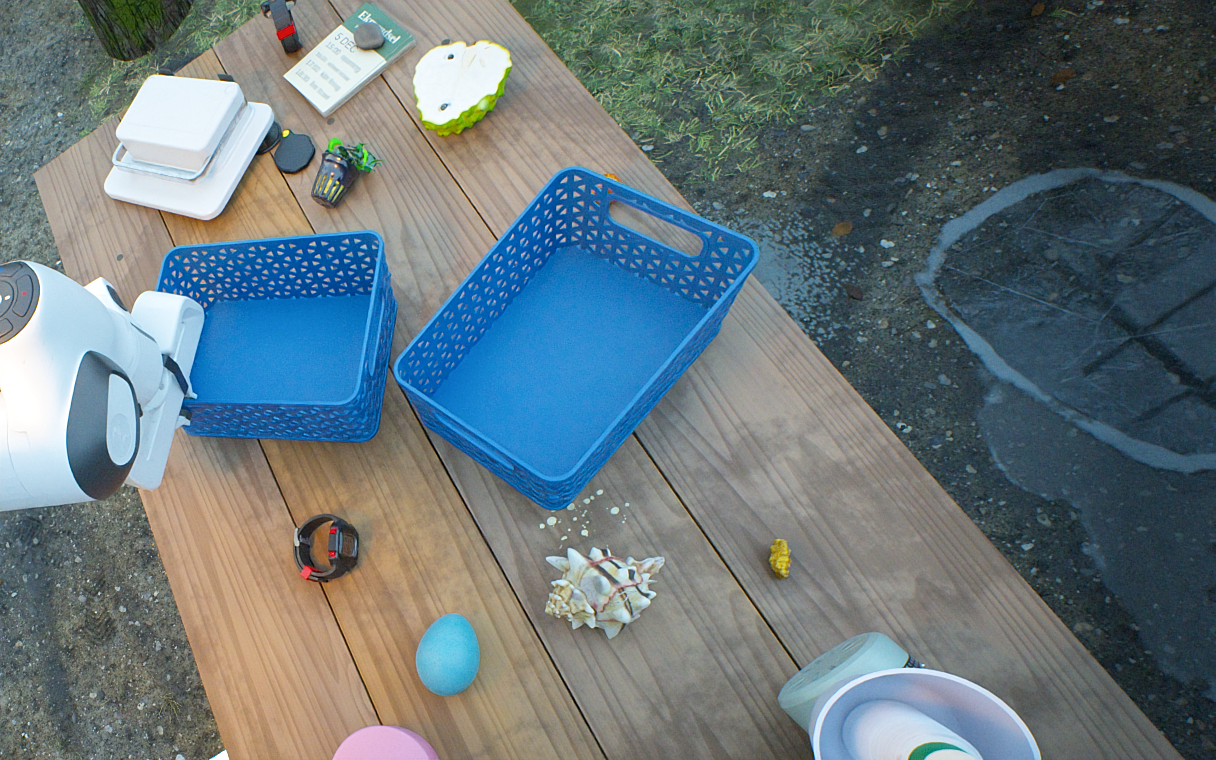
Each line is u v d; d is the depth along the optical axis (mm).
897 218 1359
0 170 2417
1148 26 1296
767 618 616
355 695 728
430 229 850
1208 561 1072
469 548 727
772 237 1434
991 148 1334
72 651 1769
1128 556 1106
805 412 650
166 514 874
